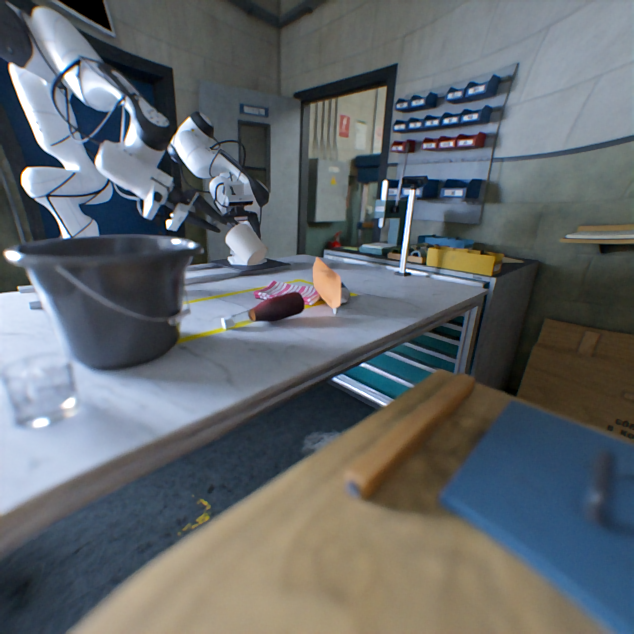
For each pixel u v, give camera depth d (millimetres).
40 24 917
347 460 500
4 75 2156
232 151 2742
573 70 1754
